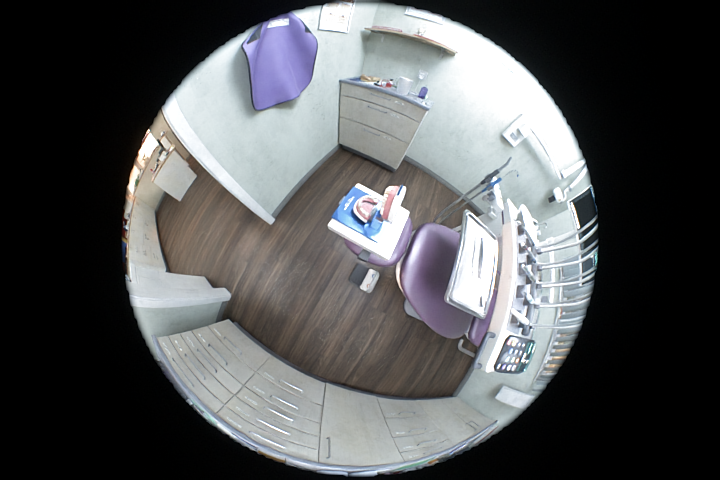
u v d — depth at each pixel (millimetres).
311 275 1027
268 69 214
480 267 303
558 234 467
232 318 782
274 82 305
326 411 389
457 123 806
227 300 799
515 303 207
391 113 798
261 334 806
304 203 1190
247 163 557
